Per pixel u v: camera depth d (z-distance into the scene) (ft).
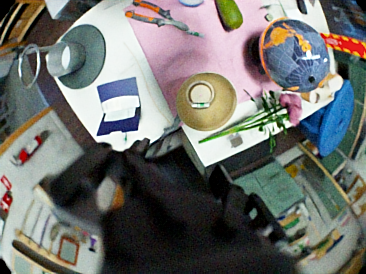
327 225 3.062
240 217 0.189
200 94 1.383
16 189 1.351
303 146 5.645
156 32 0.994
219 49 1.139
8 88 2.125
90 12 0.712
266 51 0.725
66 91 1.121
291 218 4.287
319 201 4.413
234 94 1.094
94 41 0.892
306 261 2.420
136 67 1.156
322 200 4.238
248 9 0.878
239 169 6.401
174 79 1.271
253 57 1.146
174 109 1.442
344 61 1.939
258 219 0.272
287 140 5.826
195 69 1.236
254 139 1.789
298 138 5.886
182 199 0.185
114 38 0.954
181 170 0.371
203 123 1.323
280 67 0.693
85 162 0.187
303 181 5.858
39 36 1.824
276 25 0.567
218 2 0.778
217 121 1.290
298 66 0.581
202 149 1.772
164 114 1.460
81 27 0.760
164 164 0.364
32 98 3.077
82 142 4.624
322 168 4.110
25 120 3.421
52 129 3.459
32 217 1.519
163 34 1.014
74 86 1.087
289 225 4.119
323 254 2.177
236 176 6.542
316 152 5.059
